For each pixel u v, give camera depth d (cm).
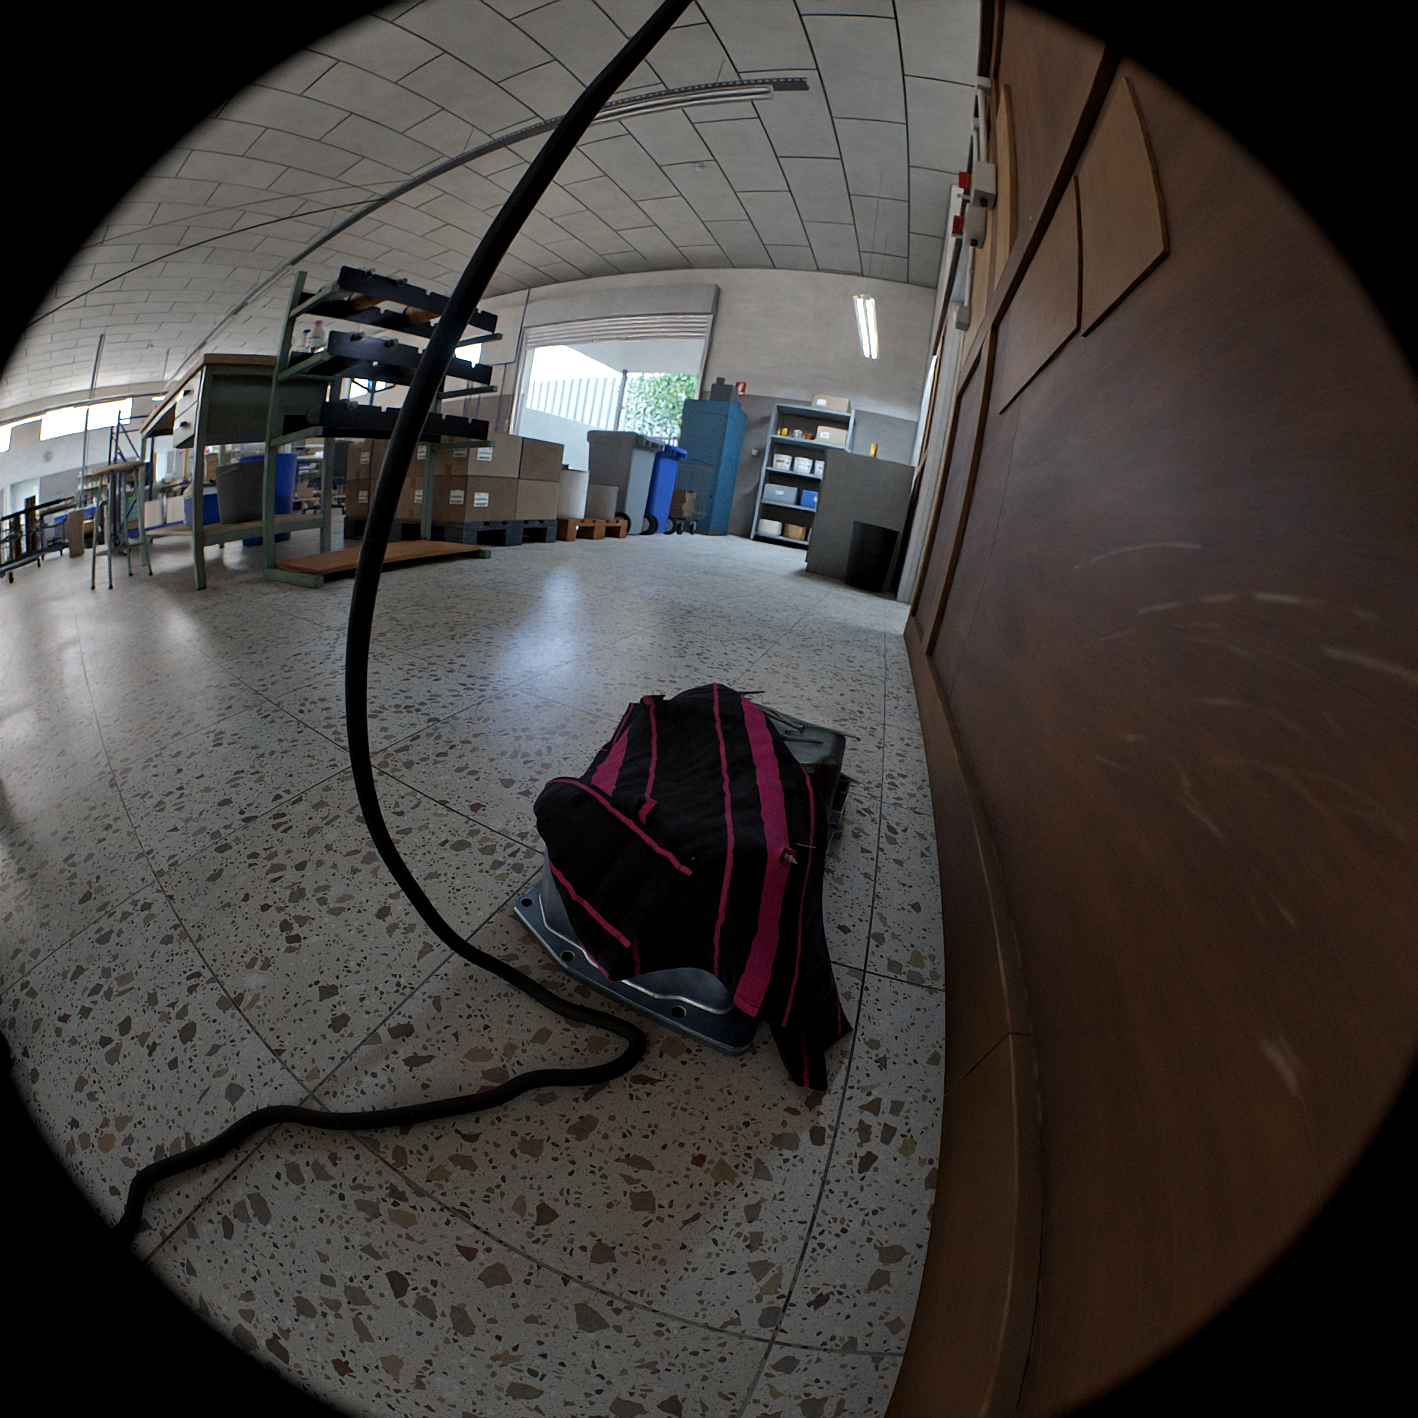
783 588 232.6
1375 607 5.3
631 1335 10.5
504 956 32.9
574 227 398.3
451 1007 27.6
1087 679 30.1
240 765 43.5
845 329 496.7
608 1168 20.0
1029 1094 18.1
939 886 48.3
